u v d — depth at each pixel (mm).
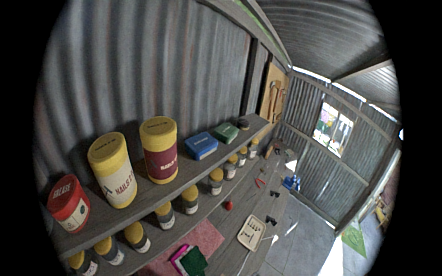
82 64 132
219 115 674
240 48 576
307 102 1690
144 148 238
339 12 182
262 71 913
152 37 264
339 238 1180
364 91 629
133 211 200
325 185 1612
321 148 1593
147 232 365
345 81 865
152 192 255
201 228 796
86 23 99
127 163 203
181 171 333
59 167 117
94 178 233
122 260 226
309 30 472
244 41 592
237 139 528
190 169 346
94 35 126
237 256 653
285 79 1443
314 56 811
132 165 299
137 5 183
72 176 120
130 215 189
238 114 841
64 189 89
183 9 285
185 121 499
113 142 180
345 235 1169
